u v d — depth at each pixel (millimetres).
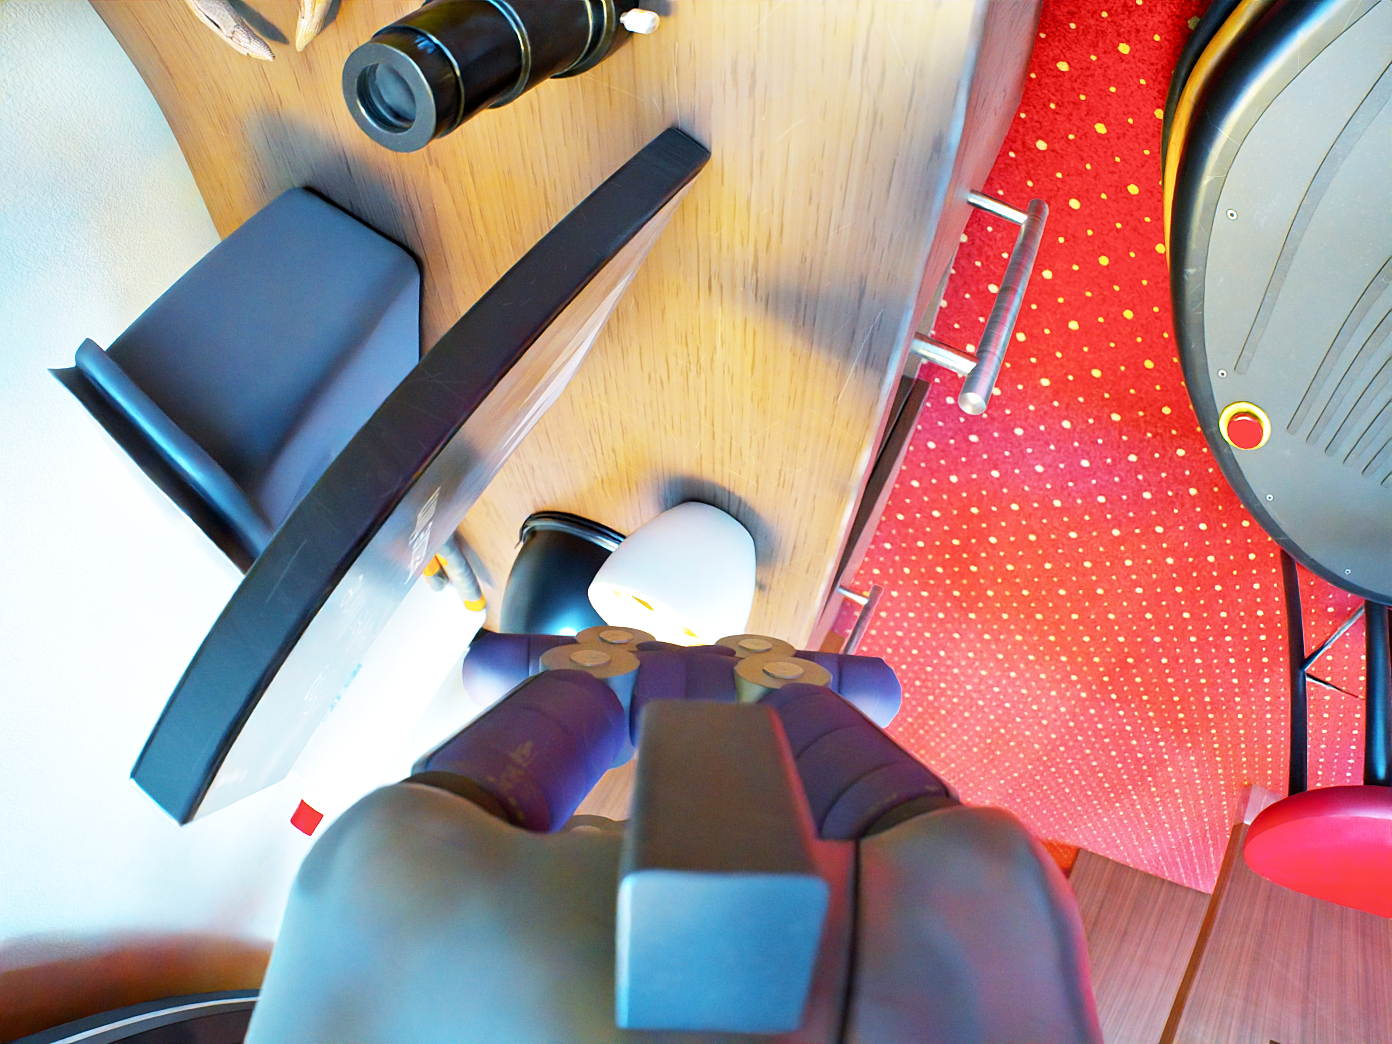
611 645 165
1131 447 835
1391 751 432
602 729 132
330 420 272
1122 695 1296
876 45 126
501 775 102
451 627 655
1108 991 1857
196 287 223
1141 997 1822
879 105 139
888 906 69
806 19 128
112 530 359
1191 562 922
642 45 151
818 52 134
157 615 425
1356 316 303
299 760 573
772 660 160
